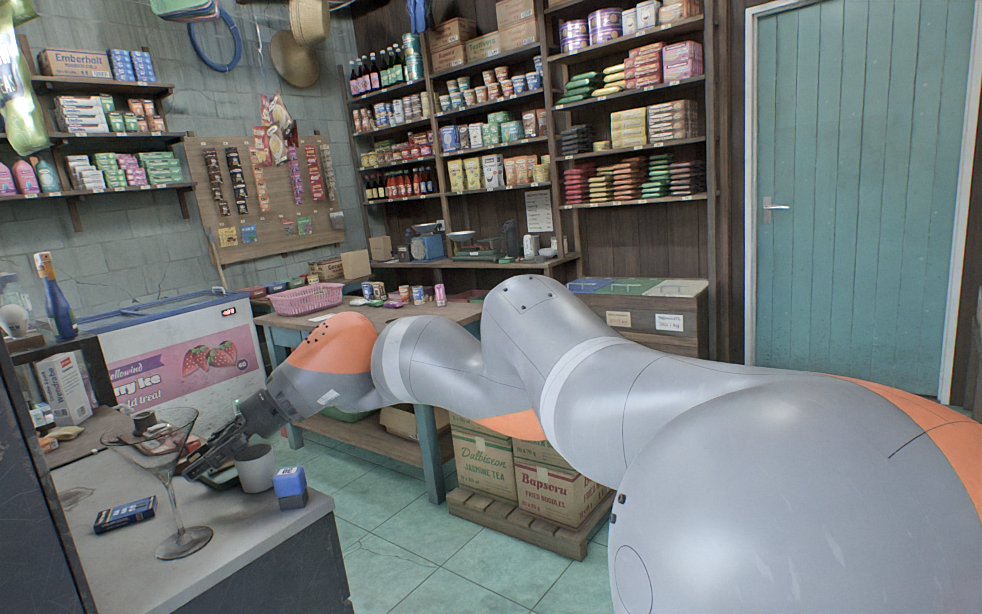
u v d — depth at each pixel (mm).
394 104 4155
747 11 2800
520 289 645
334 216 4399
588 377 477
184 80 3570
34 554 556
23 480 545
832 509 249
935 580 241
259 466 871
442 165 4017
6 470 534
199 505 865
